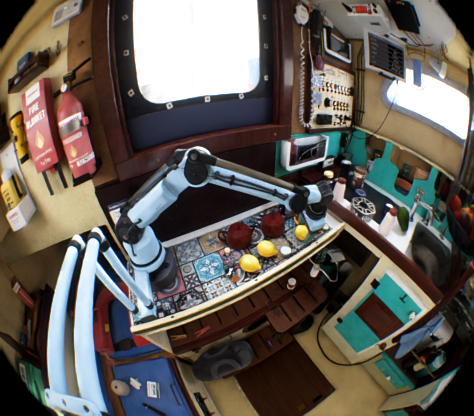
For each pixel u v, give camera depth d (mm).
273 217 641
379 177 806
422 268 469
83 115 292
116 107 357
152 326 365
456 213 251
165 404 335
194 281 507
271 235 635
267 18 433
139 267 427
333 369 682
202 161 296
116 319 637
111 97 335
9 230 222
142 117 450
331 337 870
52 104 237
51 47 135
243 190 382
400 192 731
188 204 619
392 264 460
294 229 671
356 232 623
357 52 589
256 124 652
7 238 215
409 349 270
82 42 203
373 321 526
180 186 389
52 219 369
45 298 346
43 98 188
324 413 414
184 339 571
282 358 839
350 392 481
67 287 111
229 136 563
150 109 451
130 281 269
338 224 668
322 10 418
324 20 433
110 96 332
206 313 462
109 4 172
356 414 295
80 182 328
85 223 455
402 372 290
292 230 668
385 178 767
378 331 486
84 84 280
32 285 389
